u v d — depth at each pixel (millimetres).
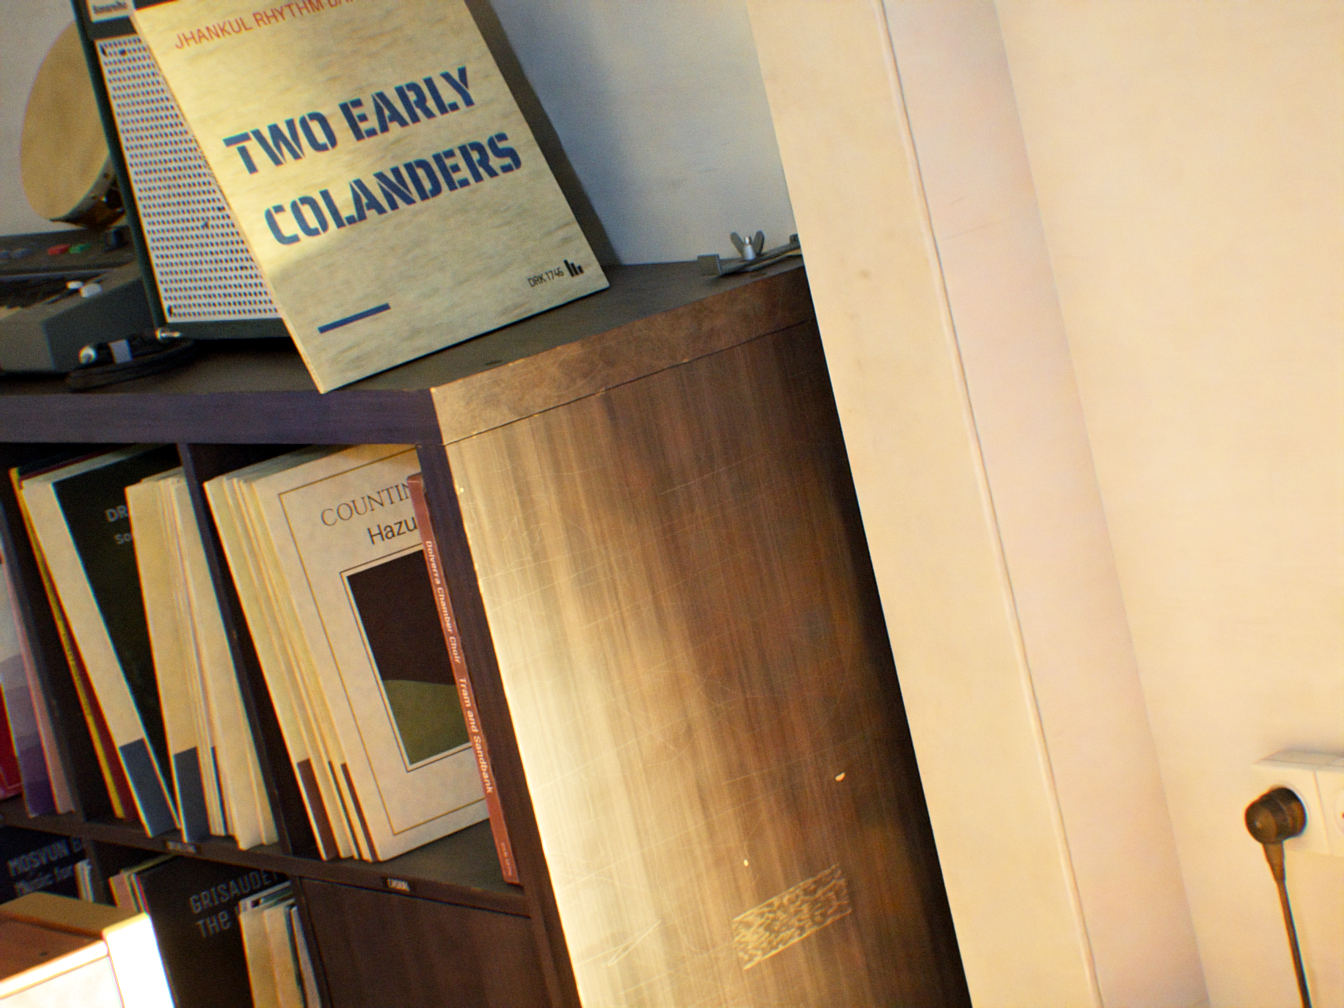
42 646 3492
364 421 2938
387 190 3056
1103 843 2971
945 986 3141
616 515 2949
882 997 3104
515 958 2999
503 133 3157
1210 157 2768
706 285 3060
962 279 2883
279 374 3119
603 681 2944
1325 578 2801
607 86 3306
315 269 2981
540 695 2912
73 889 3848
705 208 3248
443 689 3199
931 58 2863
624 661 2955
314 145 3026
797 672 3050
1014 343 2913
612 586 2948
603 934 2947
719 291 3009
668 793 2980
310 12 3074
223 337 3317
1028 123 2907
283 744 3225
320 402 2980
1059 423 2940
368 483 3187
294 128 3019
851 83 2878
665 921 2980
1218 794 2958
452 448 2864
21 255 3813
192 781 3341
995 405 2903
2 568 3531
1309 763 2834
